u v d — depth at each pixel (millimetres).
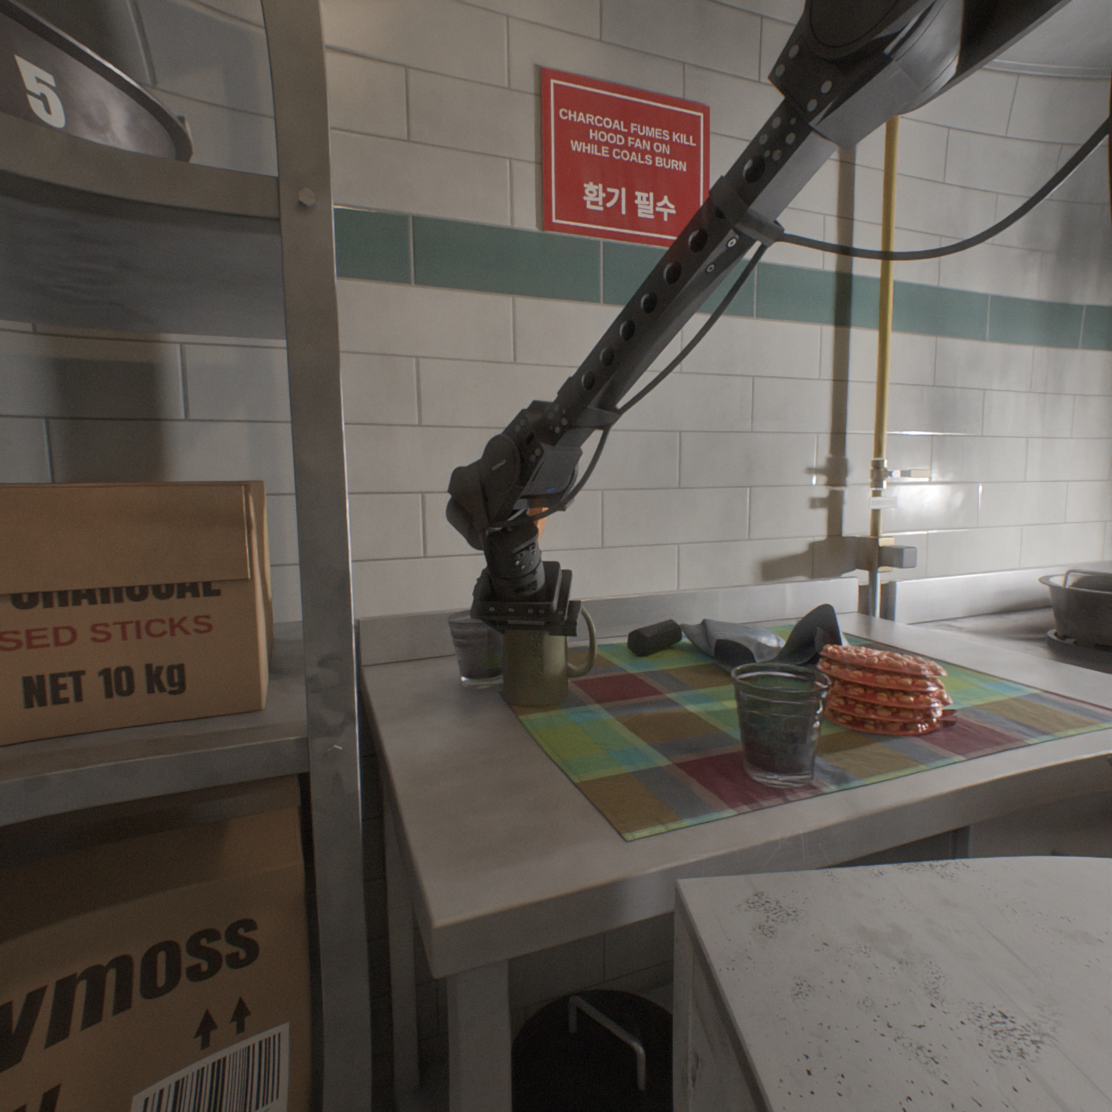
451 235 959
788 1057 289
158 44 815
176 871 569
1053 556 1535
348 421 932
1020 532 1483
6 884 571
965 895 396
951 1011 316
